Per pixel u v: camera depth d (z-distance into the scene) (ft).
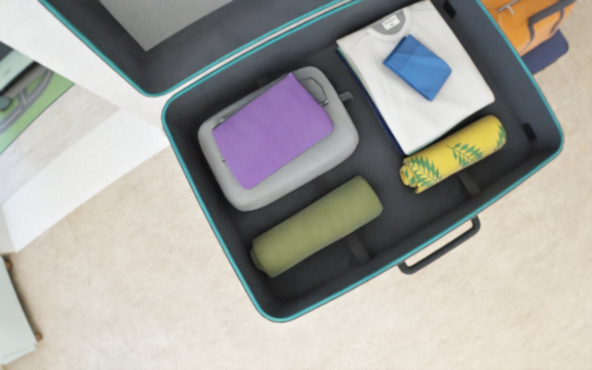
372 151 2.272
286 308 2.012
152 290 3.957
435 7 2.343
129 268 4.002
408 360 3.689
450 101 2.044
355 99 2.311
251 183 1.954
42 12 1.469
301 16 1.923
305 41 2.137
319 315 3.814
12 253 4.146
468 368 3.619
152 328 3.911
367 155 2.271
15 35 1.460
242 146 1.964
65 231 4.109
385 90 2.079
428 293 3.758
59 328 3.986
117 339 3.923
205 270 3.942
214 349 3.843
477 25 2.061
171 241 4.000
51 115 4.298
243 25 1.963
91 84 2.360
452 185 2.216
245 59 1.983
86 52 2.018
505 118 2.233
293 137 1.949
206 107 2.302
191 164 2.041
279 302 2.128
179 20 1.869
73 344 3.951
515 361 3.574
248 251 2.231
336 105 2.066
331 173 2.275
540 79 3.902
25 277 4.094
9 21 1.344
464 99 2.045
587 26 3.923
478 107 2.044
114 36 1.691
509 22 2.546
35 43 1.630
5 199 4.239
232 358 3.820
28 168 4.249
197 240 3.981
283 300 2.190
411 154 2.254
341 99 2.096
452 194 2.211
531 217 3.750
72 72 2.098
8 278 3.851
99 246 4.055
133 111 3.098
